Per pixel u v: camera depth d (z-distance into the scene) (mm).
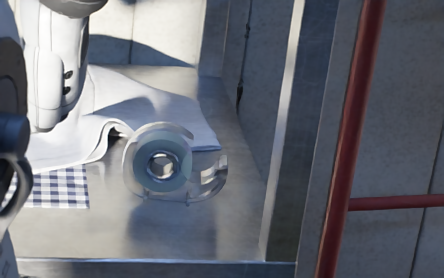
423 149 1493
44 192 1039
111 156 1125
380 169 1495
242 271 975
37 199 1025
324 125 1453
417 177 1510
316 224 1517
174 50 1372
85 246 962
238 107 1422
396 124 1469
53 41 789
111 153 1132
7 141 371
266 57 1397
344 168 1244
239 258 975
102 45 1354
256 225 1032
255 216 1047
